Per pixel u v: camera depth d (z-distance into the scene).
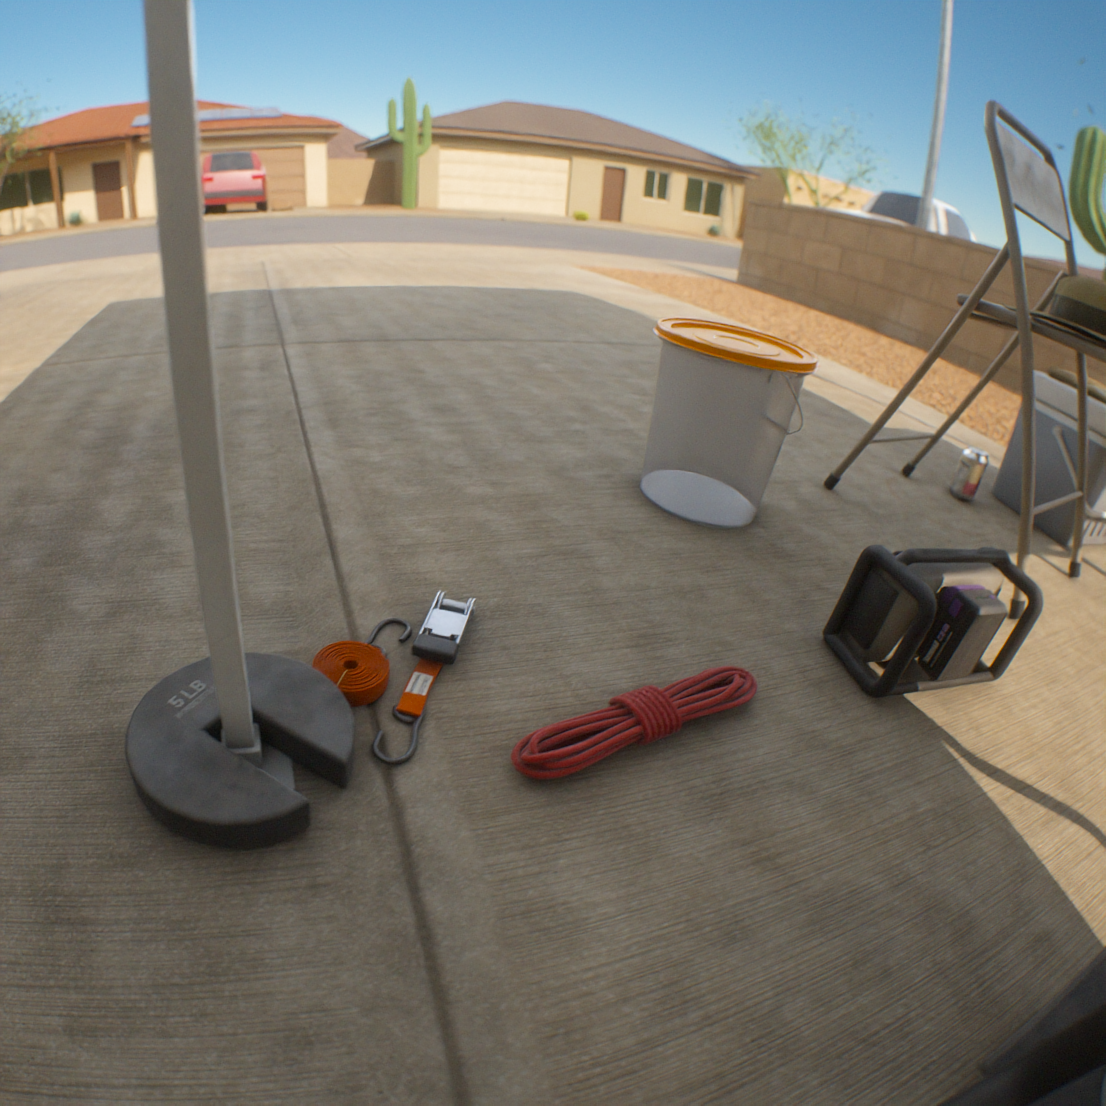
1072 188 2.229
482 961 0.400
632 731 0.540
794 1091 0.275
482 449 1.185
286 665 0.617
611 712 0.565
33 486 1.088
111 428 1.324
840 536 0.899
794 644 0.675
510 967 0.394
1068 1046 0.105
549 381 1.587
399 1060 0.341
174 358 0.359
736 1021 0.330
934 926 0.346
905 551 0.548
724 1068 0.303
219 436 0.400
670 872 0.445
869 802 0.468
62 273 4.378
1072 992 0.189
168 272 0.331
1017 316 0.589
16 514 0.997
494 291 2.924
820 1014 0.317
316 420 1.323
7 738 0.586
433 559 0.859
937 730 0.526
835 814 0.465
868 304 3.198
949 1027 0.271
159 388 1.561
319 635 0.727
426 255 4.427
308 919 0.435
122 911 0.437
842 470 1.015
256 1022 0.366
